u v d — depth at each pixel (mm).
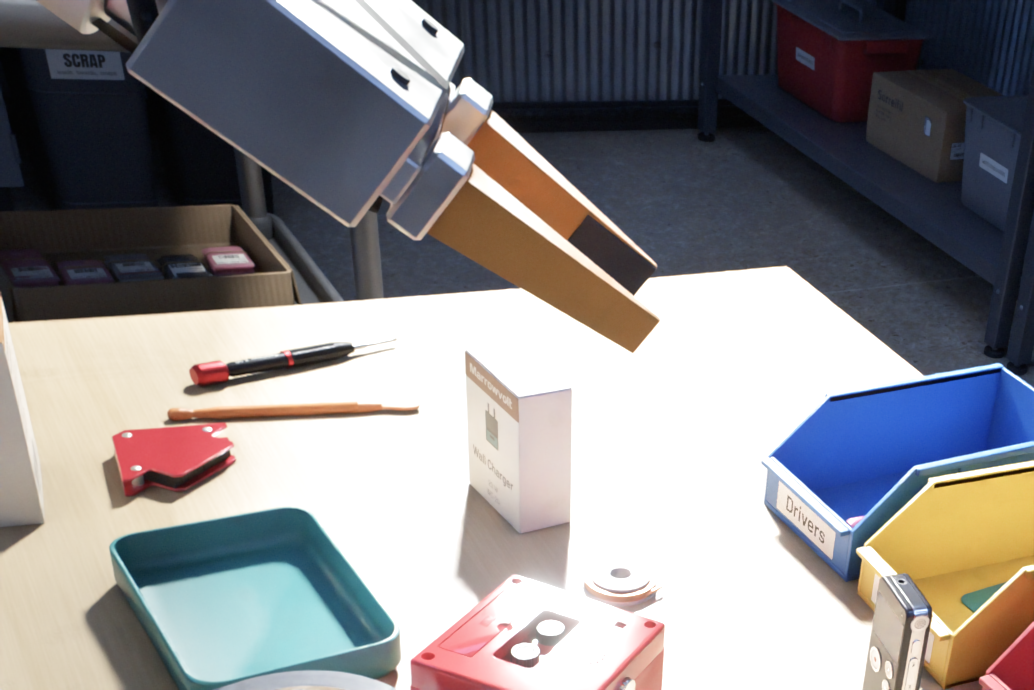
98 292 1600
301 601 846
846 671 865
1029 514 972
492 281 3091
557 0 3753
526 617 769
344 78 460
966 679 869
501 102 3798
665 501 995
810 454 1008
